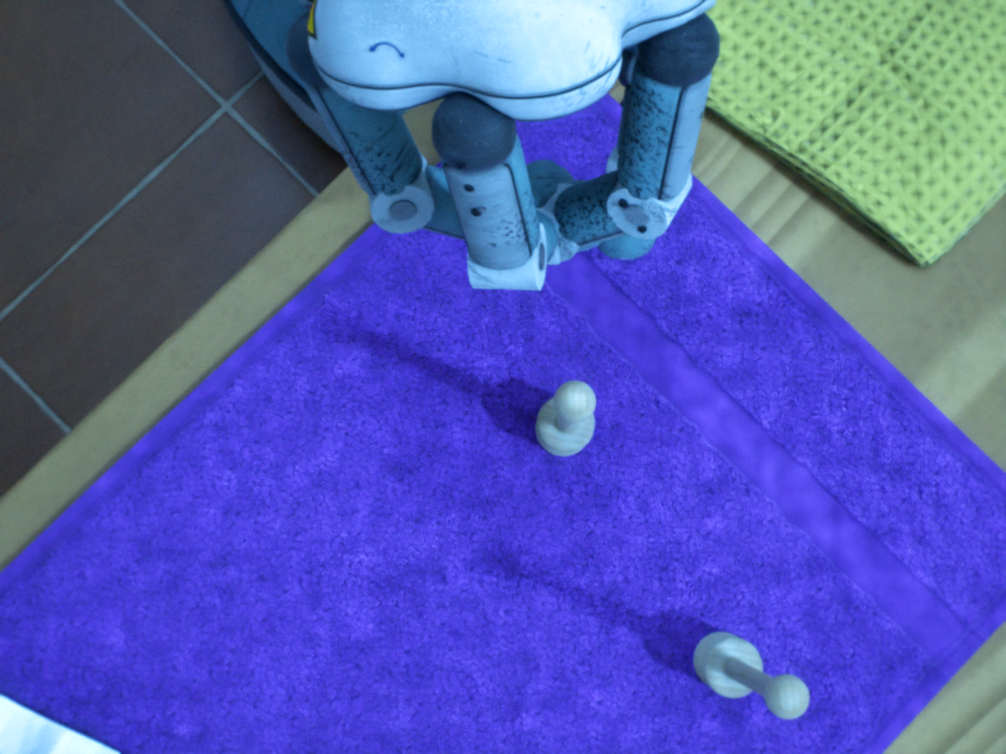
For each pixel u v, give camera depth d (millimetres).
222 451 473
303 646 464
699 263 484
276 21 1057
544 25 268
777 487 473
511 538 470
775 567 469
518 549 469
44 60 1282
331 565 468
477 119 281
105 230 1261
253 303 484
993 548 471
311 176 1270
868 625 467
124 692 461
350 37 279
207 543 468
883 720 463
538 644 465
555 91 274
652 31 292
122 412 478
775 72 486
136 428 478
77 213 1263
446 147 285
